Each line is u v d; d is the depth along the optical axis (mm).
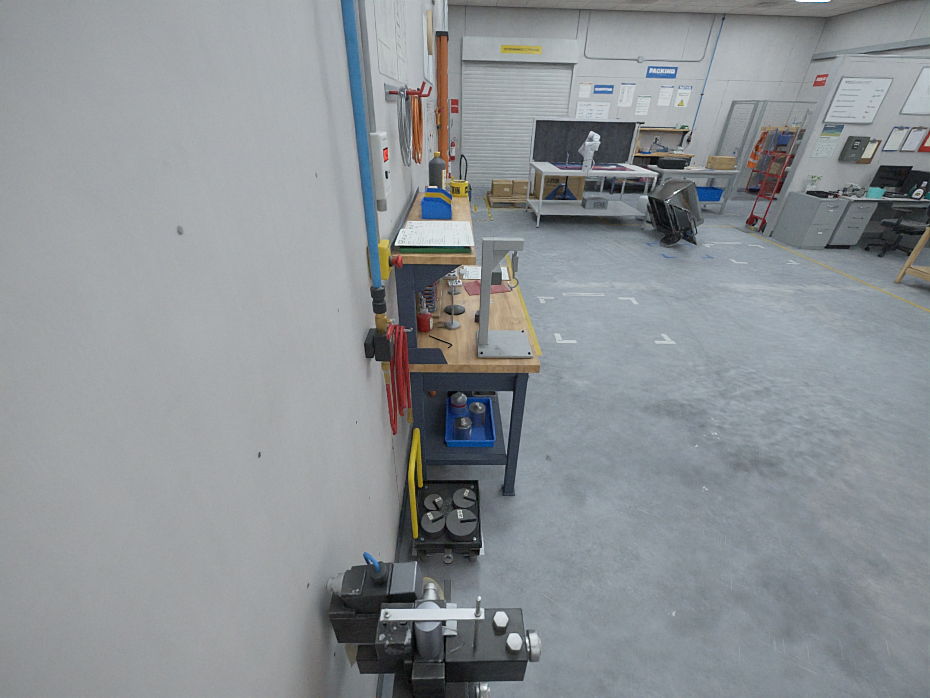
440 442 2069
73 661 265
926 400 2888
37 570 241
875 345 3566
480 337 1703
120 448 301
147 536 328
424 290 2037
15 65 227
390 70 1494
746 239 6471
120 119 299
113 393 295
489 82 8998
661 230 6636
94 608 280
